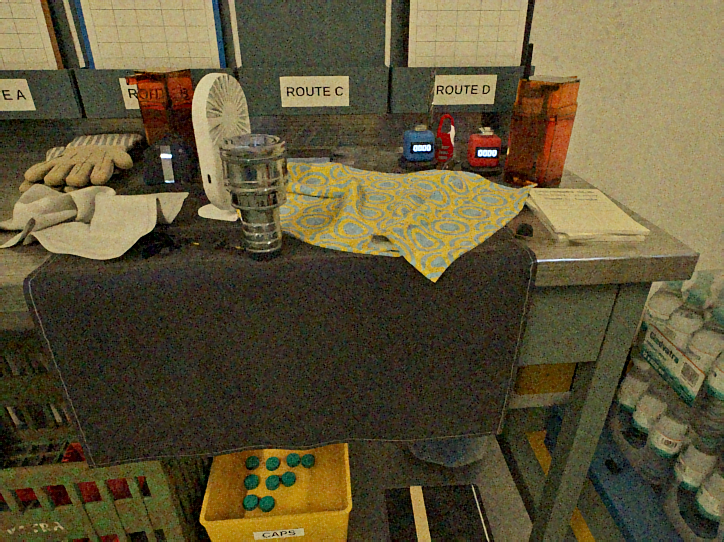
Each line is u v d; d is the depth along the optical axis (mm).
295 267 488
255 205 461
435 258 499
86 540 912
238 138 470
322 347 531
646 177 1044
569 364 1263
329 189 655
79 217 562
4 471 715
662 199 1074
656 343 997
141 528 816
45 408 1090
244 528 843
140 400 544
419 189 682
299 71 827
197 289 482
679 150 1020
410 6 824
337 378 555
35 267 492
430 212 594
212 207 628
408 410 581
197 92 515
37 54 802
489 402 591
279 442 597
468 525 950
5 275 477
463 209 628
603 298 579
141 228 540
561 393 1345
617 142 998
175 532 826
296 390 554
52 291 467
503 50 868
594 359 627
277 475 1055
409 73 846
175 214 614
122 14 789
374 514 978
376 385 560
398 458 1100
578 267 518
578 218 571
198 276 479
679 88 955
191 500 928
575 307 582
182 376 531
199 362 525
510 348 553
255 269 485
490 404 593
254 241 491
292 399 561
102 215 542
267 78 828
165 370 525
